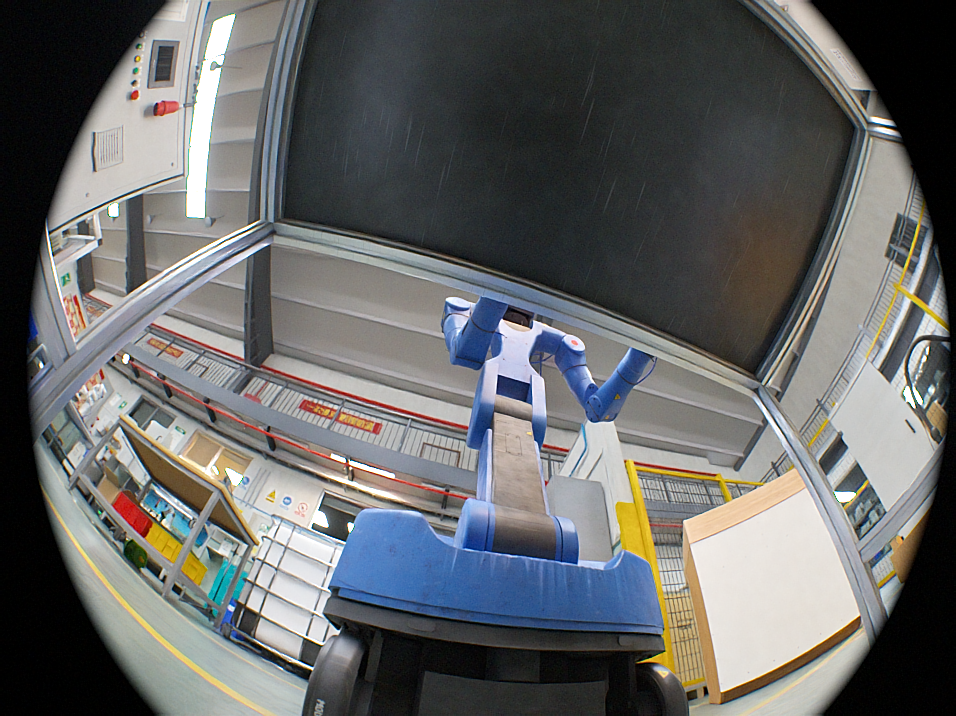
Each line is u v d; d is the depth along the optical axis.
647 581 0.442
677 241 0.548
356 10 0.352
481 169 0.524
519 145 0.495
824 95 0.281
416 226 0.587
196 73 0.655
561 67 0.410
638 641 0.337
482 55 0.410
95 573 0.215
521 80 0.431
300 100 0.447
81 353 0.162
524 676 0.307
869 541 0.228
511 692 0.285
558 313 0.613
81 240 0.745
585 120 0.457
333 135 0.492
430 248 0.609
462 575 0.360
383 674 0.359
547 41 0.386
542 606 0.338
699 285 0.587
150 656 0.149
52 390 0.115
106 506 0.939
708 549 1.227
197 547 3.406
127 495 1.238
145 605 0.387
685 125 0.427
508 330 1.156
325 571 2.121
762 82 0.331
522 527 0.493
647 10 0.318
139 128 0.526
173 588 2.665
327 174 0.534
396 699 0.331
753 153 0.418
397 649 0.402
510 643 0.298
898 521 0.177
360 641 0.294
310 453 5.482
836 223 0.406
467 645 0.405
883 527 0.207
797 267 0.515
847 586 0.591
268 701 0.352
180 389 5.057
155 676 0.114
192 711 0.110
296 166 0.522
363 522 0.430
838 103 0.270
